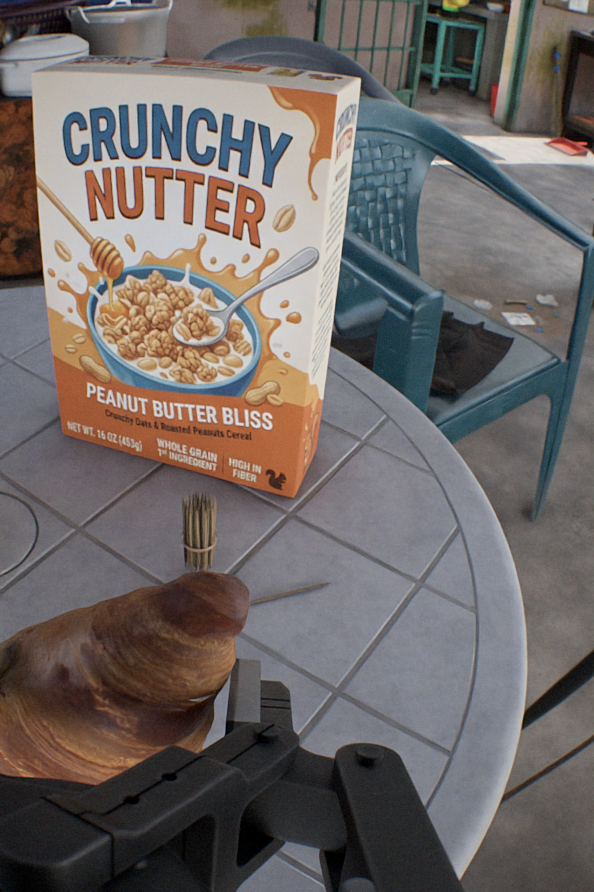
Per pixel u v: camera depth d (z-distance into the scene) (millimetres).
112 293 493
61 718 141
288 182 405
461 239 2800
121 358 526
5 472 557
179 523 529
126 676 139
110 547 507
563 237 1221
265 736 123
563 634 1326
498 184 1309
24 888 69
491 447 1769
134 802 92
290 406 504
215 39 3266
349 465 592
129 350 519
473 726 410
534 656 1284
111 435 577
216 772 102
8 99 1583
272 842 120
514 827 1008
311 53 1989
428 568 512
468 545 530
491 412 1217
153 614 143
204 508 456
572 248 2881
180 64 413
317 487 571
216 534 484
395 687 432
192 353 503
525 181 3581
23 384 649
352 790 108
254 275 451
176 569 495
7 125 1588
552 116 4561
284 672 437
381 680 435
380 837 94
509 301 2383
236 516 539
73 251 481
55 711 142
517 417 1876
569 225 1232
